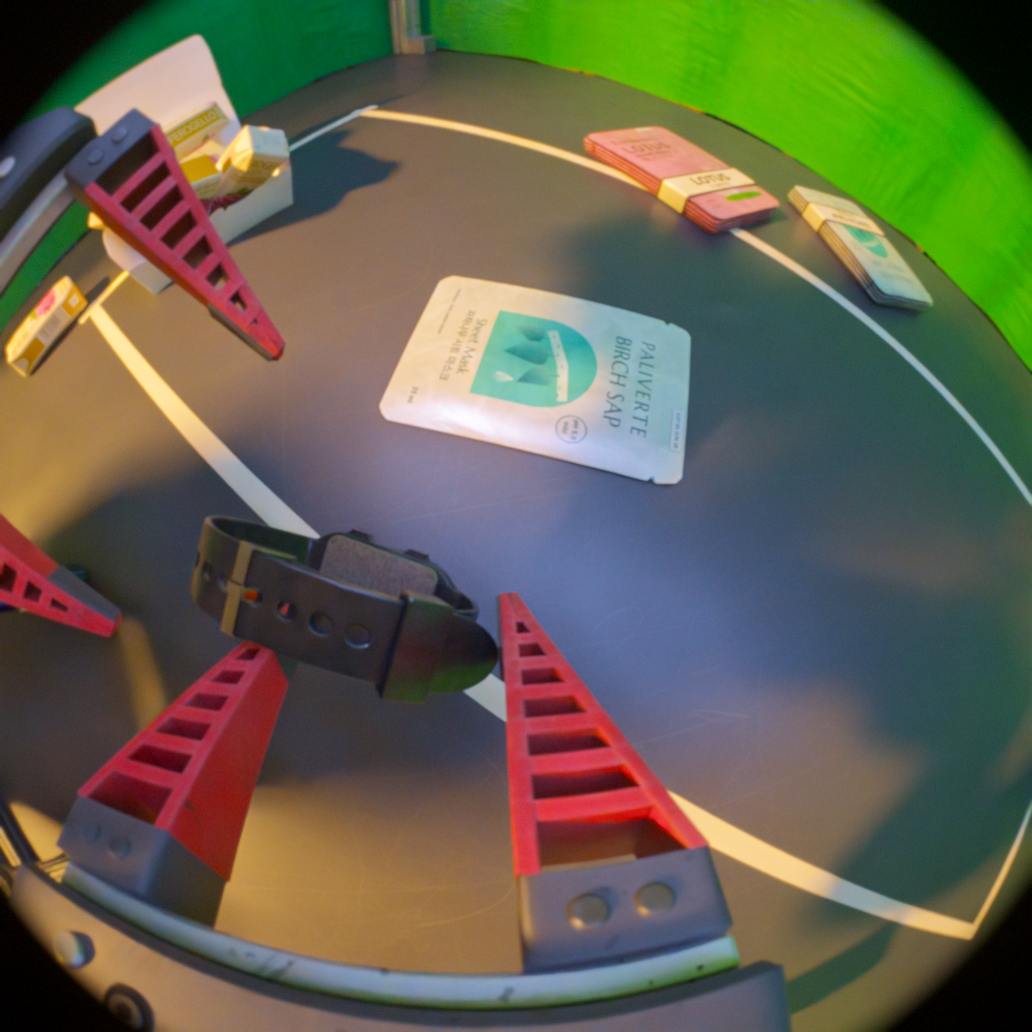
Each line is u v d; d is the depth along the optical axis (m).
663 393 0.245
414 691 0.084
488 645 0.096
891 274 0.295
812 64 0.260
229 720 0.065
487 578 0.211
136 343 0.256
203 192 0.219
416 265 0.276
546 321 0.257
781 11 0.213
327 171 0.327
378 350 0.251
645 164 0.310
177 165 0.060
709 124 0.410
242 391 0.240
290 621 0.079
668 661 0.201
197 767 0.053
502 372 0.243
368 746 0.183
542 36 0.423
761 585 0.214
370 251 0.282
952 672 0.196
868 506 0.232
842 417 0.252
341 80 0.448
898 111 0.229
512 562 0.214
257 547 0.079
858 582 0.215
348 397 0.240
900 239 0.367
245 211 0.278
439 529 0.217
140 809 0.051
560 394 0.240
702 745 0.187
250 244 0.289
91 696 0.175
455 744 0.186
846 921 0.143
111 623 0.076
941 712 0.188
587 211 0.305
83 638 0.185
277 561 0.079
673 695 0.195
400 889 0.160
